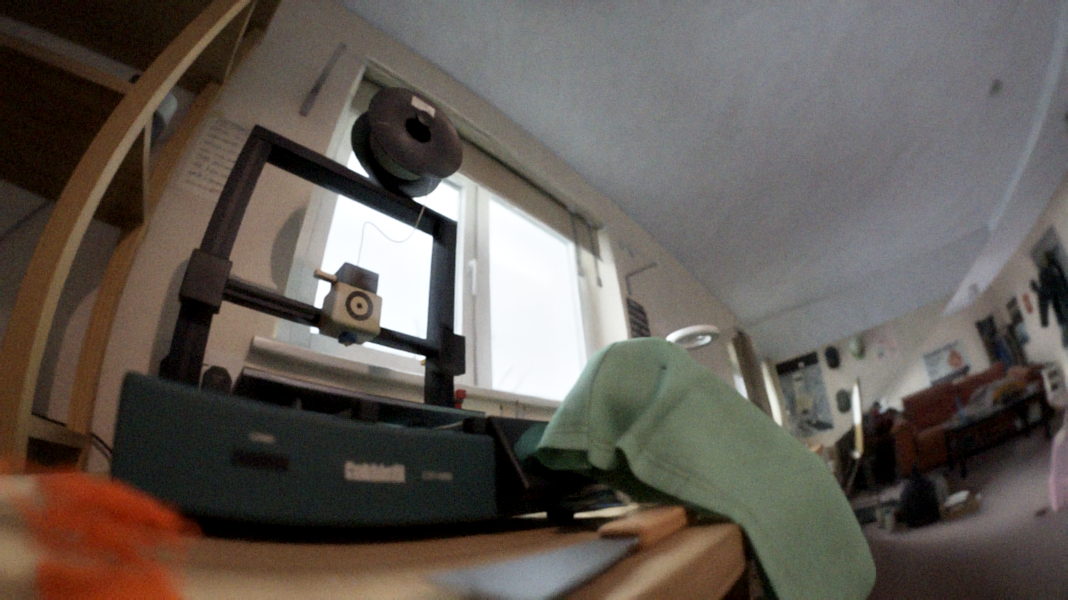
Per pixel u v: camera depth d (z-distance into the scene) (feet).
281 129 2.339
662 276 7.427
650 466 0.774
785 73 4.165
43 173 0.784
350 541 0.655
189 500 0.393
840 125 4.877
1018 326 10.448
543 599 0.267
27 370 0.404
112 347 1.185
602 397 1.005
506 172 4.733
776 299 11.209
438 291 1.952
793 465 0.762
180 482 0.393
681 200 6.750
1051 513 1.699
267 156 1.399
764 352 13.251
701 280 9.680
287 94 2.437
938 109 4.070
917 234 7.842
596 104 4.824
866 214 7.099
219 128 1.935
